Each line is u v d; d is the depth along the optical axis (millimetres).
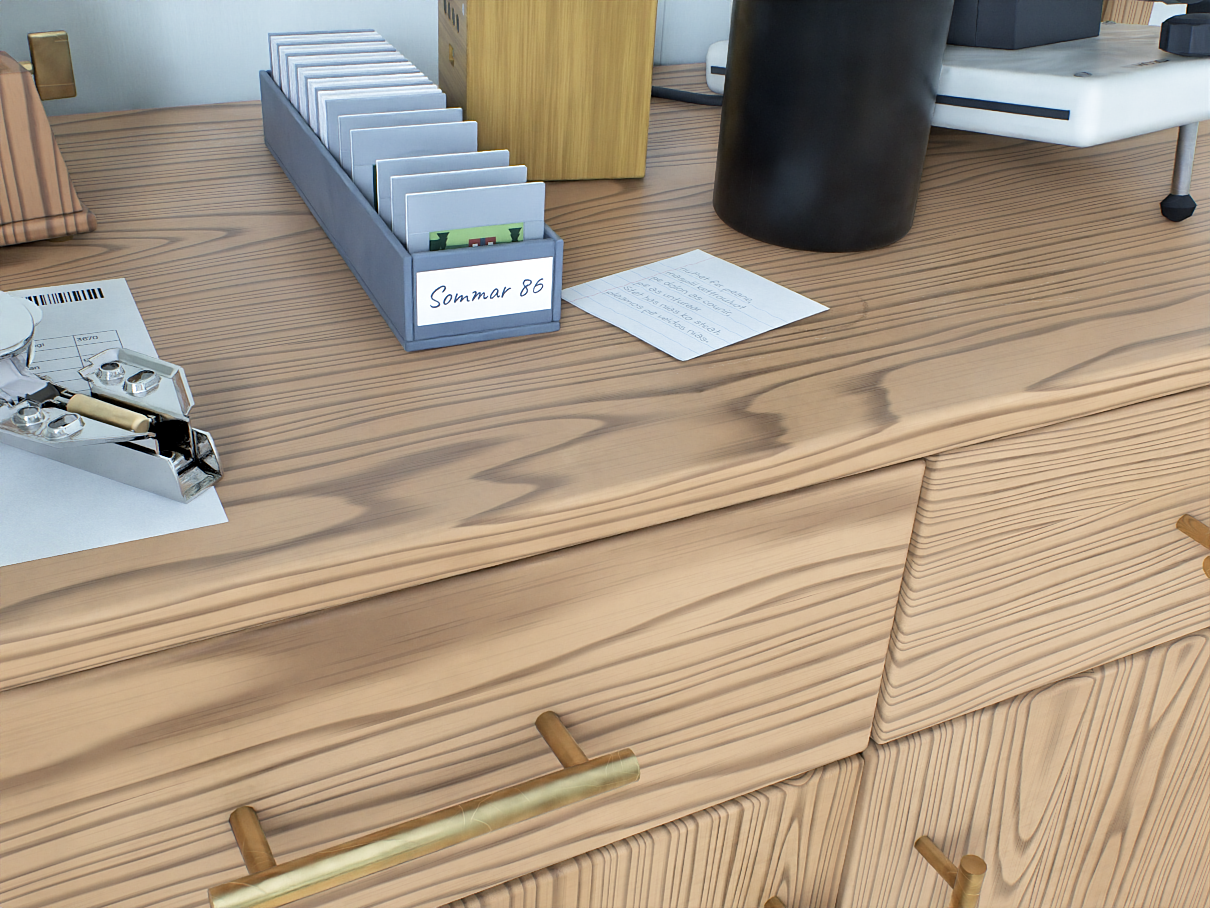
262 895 372
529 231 479
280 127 611
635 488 407
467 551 386
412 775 426
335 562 367
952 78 602
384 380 454
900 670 527
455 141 528
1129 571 571
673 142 695
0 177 514
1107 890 714
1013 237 604
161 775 379
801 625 484
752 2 542
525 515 391
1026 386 478
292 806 408
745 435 436
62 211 530
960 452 481
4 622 334
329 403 438
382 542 373
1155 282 568
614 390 458
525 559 408
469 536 384
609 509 405
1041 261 581
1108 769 649
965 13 661
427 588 394
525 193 471
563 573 415
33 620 336
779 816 535
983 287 553
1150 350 510
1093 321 530
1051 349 505
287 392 443
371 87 562
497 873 469
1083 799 652
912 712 545
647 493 409
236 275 521
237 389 443
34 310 428
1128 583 576
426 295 464
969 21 660
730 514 439
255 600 359
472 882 465
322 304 503
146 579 352
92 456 388
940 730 564
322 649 384
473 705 424
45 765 359
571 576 417
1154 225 628
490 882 470
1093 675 602
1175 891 756
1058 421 490
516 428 431
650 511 413
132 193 588
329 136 546
